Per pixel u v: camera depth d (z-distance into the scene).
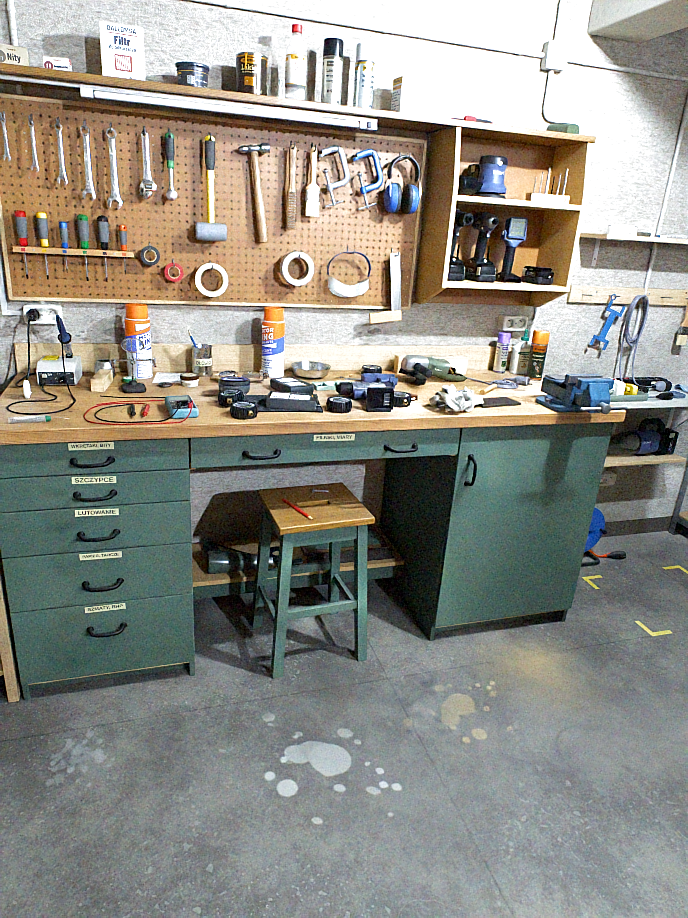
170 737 1.816
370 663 2.177
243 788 1.669
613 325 2.763
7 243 1.961
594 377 2.029
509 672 2.178
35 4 1.790
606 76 2.349
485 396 2.198
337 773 1.733
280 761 1.760
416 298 2.424
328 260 2.271
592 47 2.295
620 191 2.538
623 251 2.642
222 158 2.050
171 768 1.715
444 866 1.499
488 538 2.194
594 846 1.573
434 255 2.257
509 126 2.102
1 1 1.766
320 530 1.972
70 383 1.984
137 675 2.049
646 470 3.135
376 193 2.235
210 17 1.923
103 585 1.833
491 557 2.229
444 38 2.120
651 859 1.549
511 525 2.203
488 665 2.206
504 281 2.372
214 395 1.992
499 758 1.818
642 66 2.376
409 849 1.534
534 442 2.101
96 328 2.149
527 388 2.353
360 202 2.230
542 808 1.668
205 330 2.258
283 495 2.117
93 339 2.159
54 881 1.409
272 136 2.070
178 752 1.767
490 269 2.311
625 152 2.482
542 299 2.503
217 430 1.732
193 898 1.393
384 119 2.015
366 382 2.060
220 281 2.188
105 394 1.926
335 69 1.956
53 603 1.808
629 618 2.537
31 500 1.682
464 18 2.133
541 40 2.233
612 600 2.656
